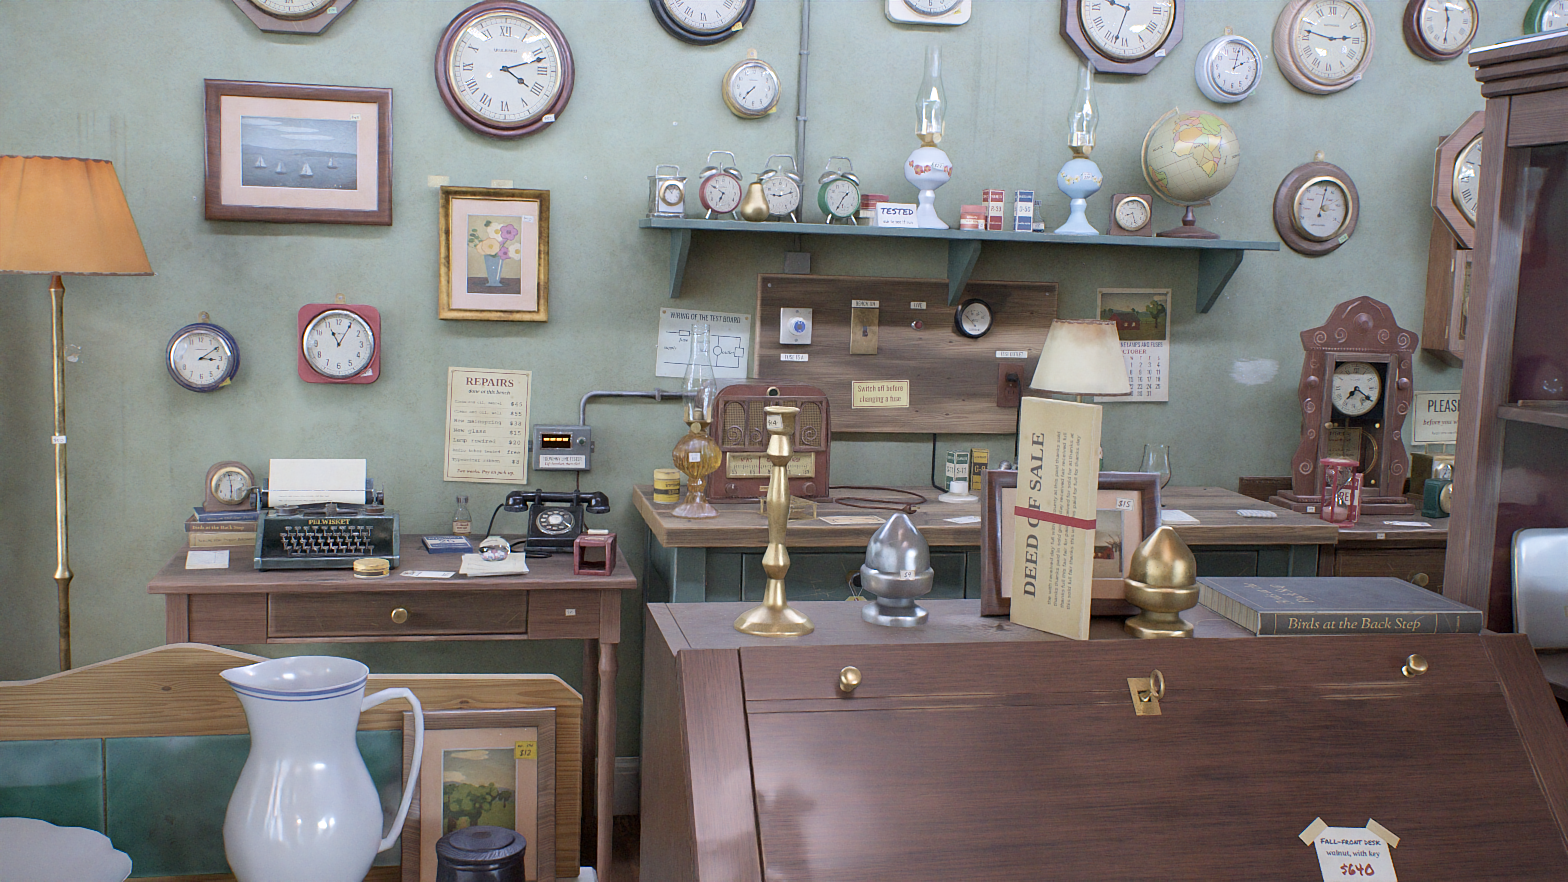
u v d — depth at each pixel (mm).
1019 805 1434
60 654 3366
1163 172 3888
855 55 3864
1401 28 4153
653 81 3771
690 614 1660
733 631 1592
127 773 1580
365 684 1498
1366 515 4053
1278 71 4097
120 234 3224
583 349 3819
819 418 3670
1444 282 4186
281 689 1435
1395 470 4088
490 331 3768
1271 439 4229
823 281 3897
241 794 1464
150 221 3580
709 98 3804
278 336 3670
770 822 1382
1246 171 4115
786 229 3641
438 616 3296
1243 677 1558
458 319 3710
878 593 1639
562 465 3794
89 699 1570
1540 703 1603
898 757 1441
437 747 1625
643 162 3791
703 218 3838
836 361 3930
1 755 1553
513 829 1635
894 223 3714
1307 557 3658
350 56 3623
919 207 3818
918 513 3592
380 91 3617
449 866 1467
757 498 3654
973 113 3944
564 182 3759
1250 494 4212
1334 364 4009
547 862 1627
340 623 3257
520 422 3808
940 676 1498
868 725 1454
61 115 3514
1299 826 1472
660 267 3832
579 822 1689
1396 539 3836
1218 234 4121
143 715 1580
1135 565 1631
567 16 3711
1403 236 4232
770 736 1430
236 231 3621
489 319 3724
